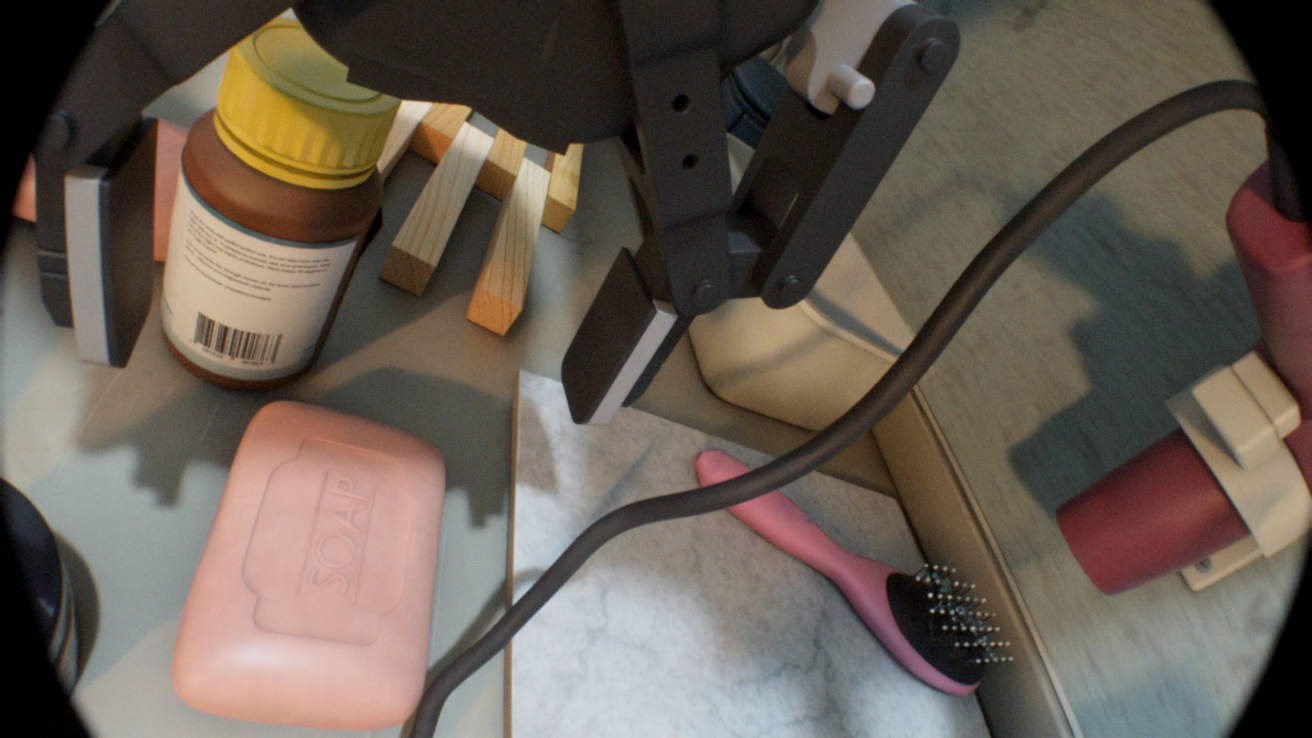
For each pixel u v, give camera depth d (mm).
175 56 55
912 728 278
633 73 73
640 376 131
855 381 362
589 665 197
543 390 264
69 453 140
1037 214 101
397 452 179
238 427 177
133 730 115
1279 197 109
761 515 285
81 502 136
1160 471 230
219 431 173
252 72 118
